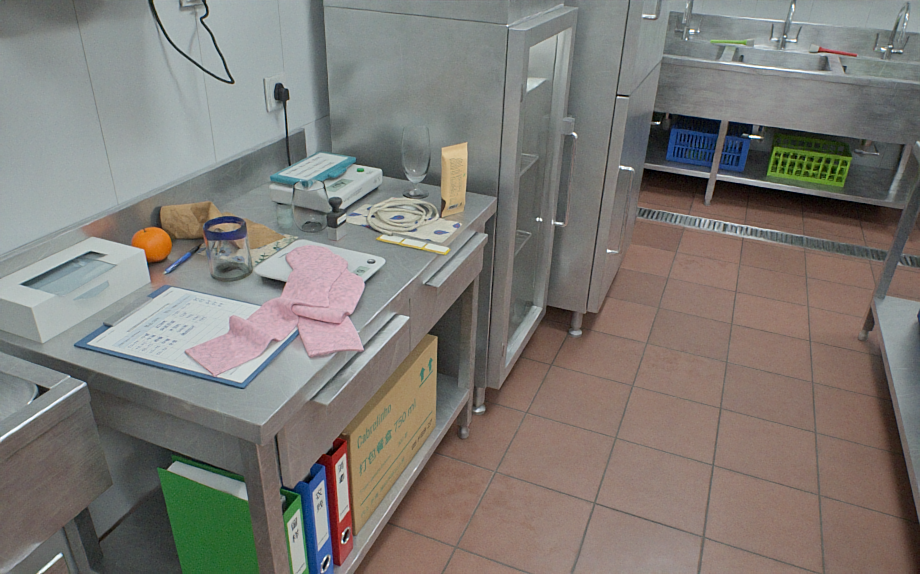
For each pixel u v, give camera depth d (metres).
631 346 2.674
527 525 1.877
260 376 1.099
